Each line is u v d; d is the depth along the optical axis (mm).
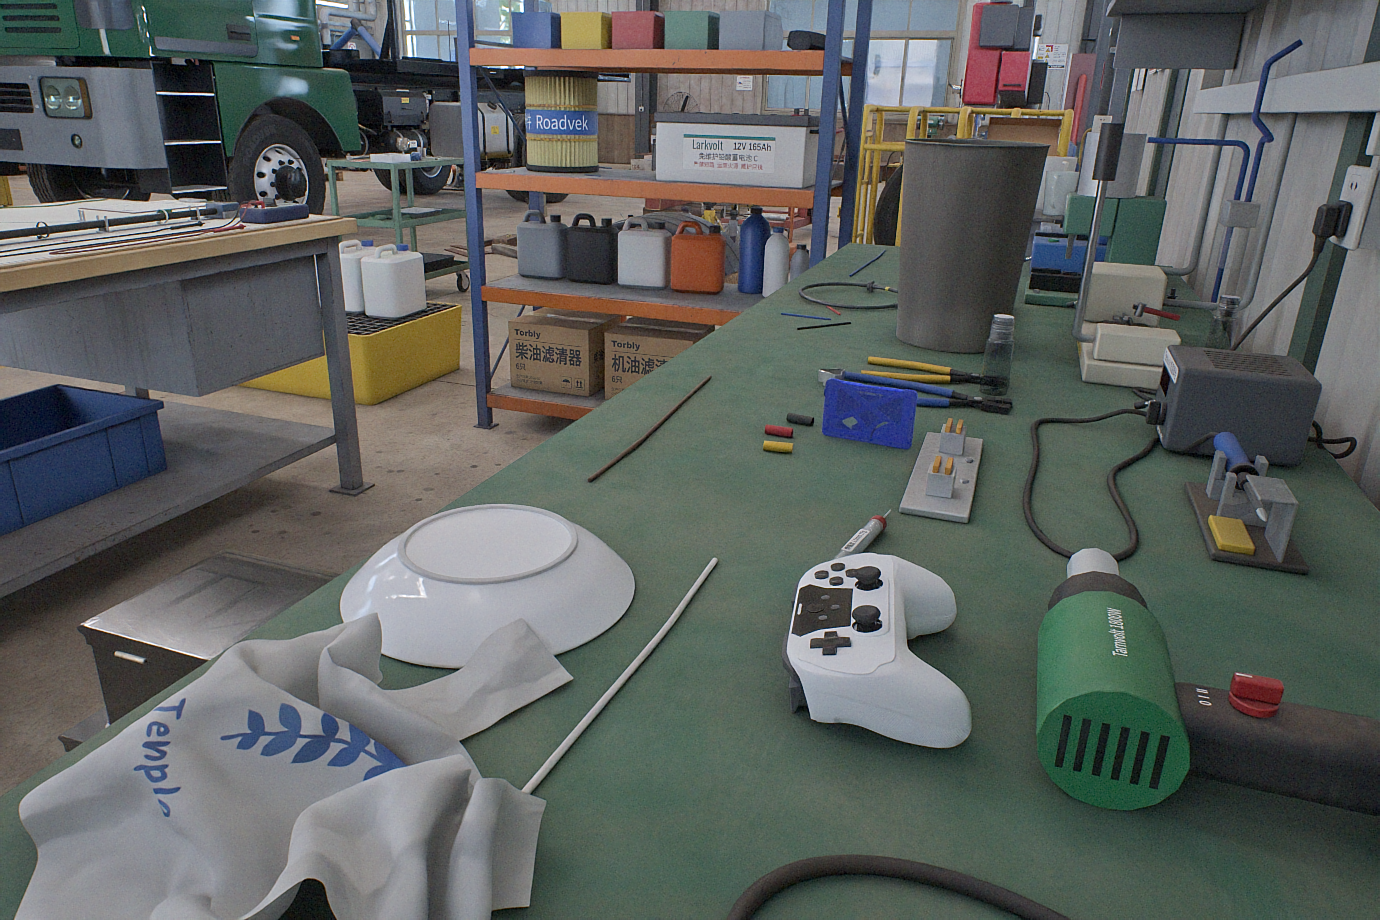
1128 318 1402
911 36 17022
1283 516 745
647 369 3410
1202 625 661
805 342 1431
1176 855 454
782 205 2930
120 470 2478
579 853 445
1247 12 1973
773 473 915
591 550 676
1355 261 1108
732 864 441
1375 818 482
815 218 2908
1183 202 2501
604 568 666
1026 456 979
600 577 655
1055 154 3970
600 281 3469
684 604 662
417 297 4063
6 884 419
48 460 2285
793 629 567
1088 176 1703
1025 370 1308
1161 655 510
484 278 3418
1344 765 450
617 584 666
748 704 560
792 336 1466
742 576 712
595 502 837
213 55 6585
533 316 3633
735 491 869
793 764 510
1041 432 1054
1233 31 1983
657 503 839
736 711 553
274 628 626
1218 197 2040
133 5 5973
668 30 3065
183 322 2344
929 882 430
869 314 1640
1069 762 482
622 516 810
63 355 2534
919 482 881
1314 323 1200
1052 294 1758
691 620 650
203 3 6457
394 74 9603
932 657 613
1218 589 712
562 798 480
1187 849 458
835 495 867
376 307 3952
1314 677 603
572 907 415
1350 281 1116
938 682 512
